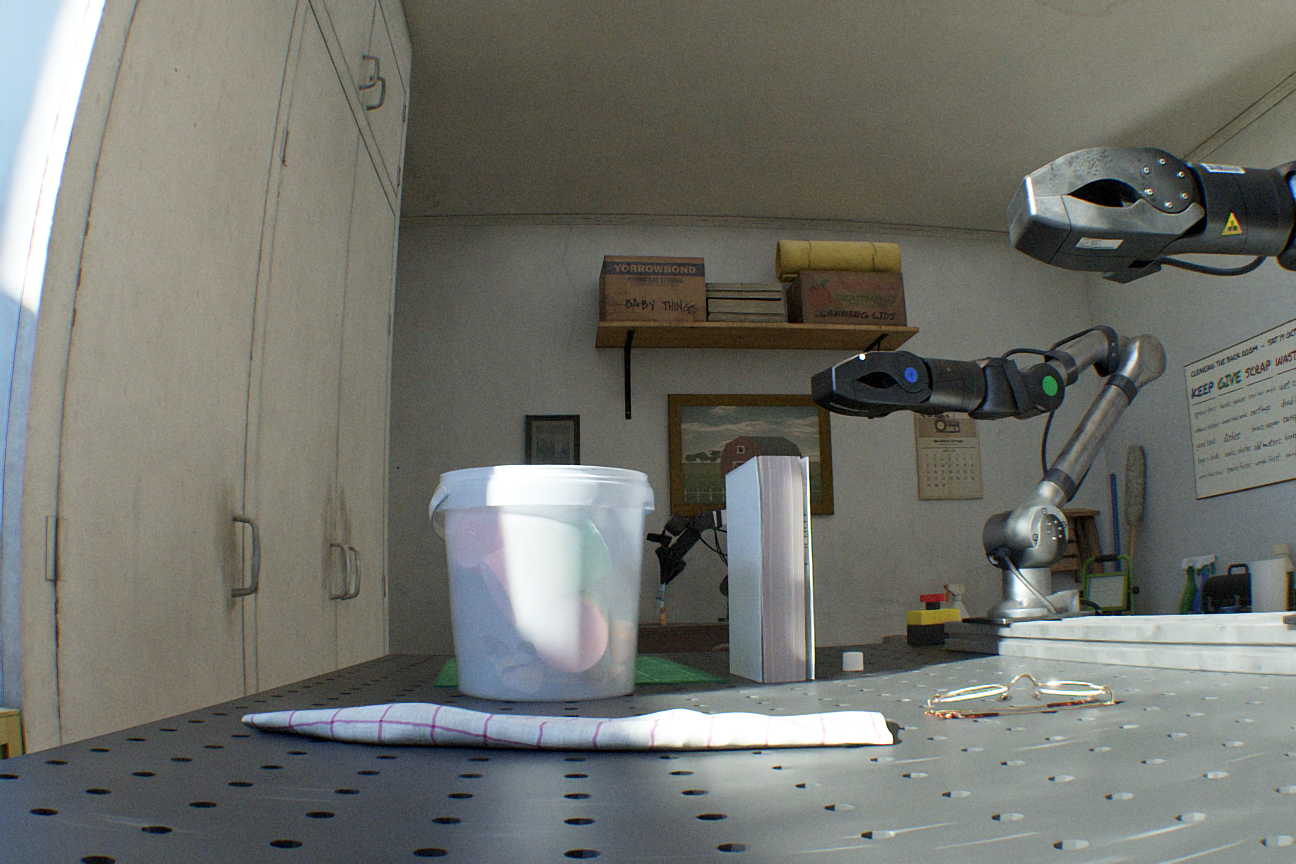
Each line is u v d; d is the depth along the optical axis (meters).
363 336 1.971
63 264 0.678
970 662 1.049
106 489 0.775
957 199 3.566
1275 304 2.596
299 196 1.423
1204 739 0.407
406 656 1.451
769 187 3.509
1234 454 2.856
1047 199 0.565
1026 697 0.675
